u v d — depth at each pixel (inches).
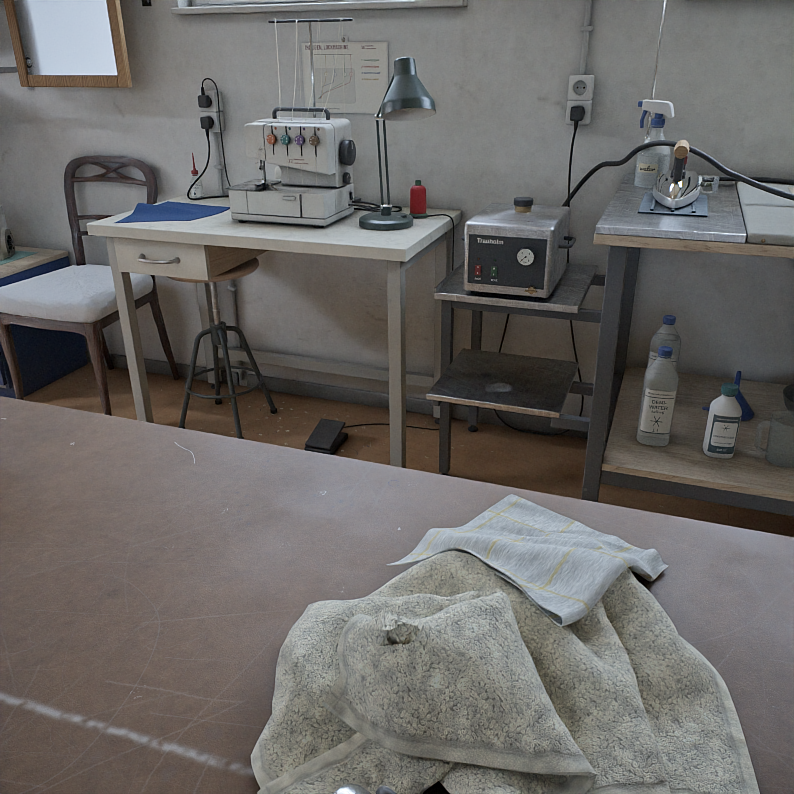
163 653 18.82
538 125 89.63
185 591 20.96
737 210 68.27
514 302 80.47
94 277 108.68
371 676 15.75
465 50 89.13
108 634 19.45
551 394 79.20
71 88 110.02
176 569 21.85
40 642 19.21
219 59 100.29
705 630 19.34
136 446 28.64
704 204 70.17
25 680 18.06
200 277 90.26
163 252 90.69
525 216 81.39
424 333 105.90
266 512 24.47
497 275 80.06
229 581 21.33
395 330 84.60
